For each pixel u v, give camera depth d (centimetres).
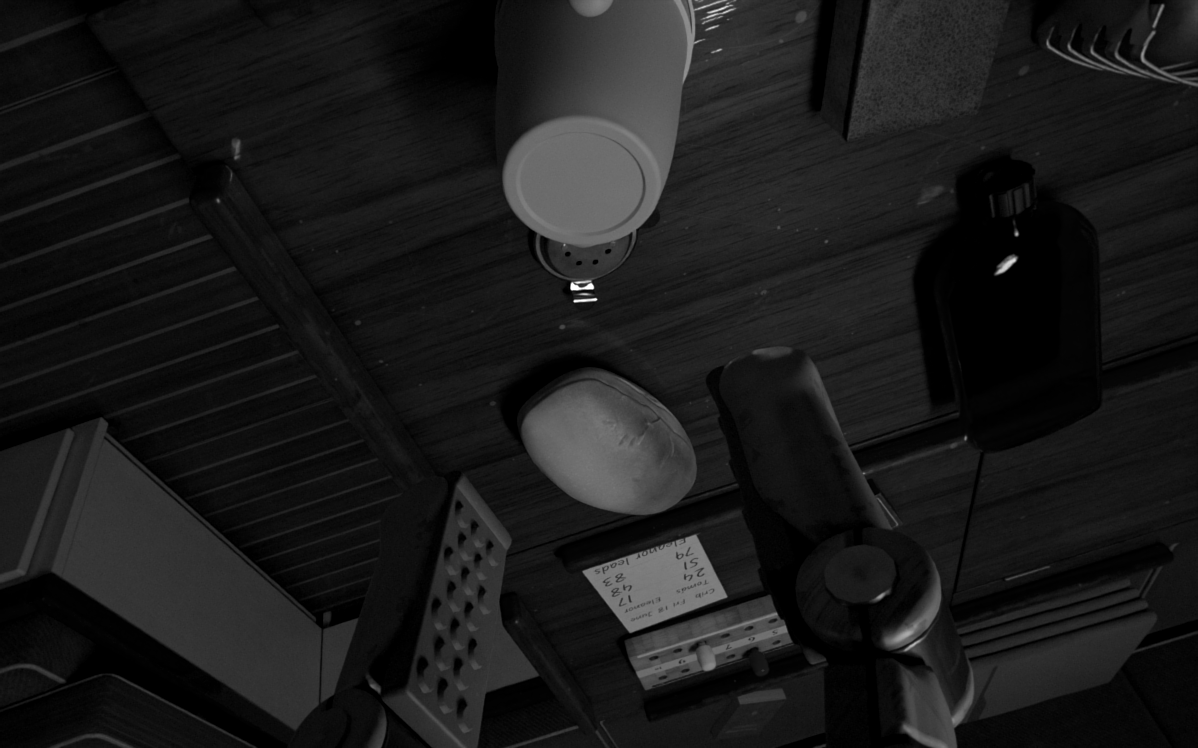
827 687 6.2
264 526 169.1
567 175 26.9
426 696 8.6
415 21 33.4
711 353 51.1
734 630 74.7
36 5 94.1
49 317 123.7
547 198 27.8
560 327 47.0
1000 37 39.3
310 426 151.1
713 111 39.0
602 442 47.2
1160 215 50.3
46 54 97.9
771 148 41.2
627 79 26.1
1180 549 158.6
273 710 159.5
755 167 41.8
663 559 67.1
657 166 26.4
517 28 28.9
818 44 37.7
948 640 6.6
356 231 39.8
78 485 126.1
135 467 141.5
